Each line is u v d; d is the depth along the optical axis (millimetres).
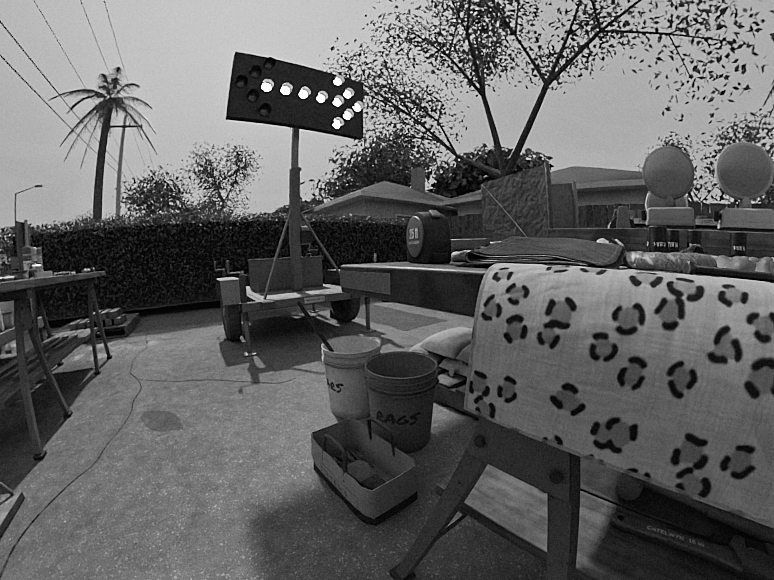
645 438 125
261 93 2259
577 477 244
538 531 398
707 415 96
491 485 547
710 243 514
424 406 1092
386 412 1081
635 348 137
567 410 170
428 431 1151
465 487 355
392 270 349
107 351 1932
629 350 139
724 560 188
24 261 1194
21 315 733
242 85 2123
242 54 2052
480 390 232
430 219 398
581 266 199
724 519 250
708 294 107
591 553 318
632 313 141
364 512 730
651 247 439
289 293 2753
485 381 228
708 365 100
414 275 319
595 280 168
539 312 193
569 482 231
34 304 1340
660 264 217
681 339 115
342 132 2853
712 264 189
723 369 92
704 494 88
